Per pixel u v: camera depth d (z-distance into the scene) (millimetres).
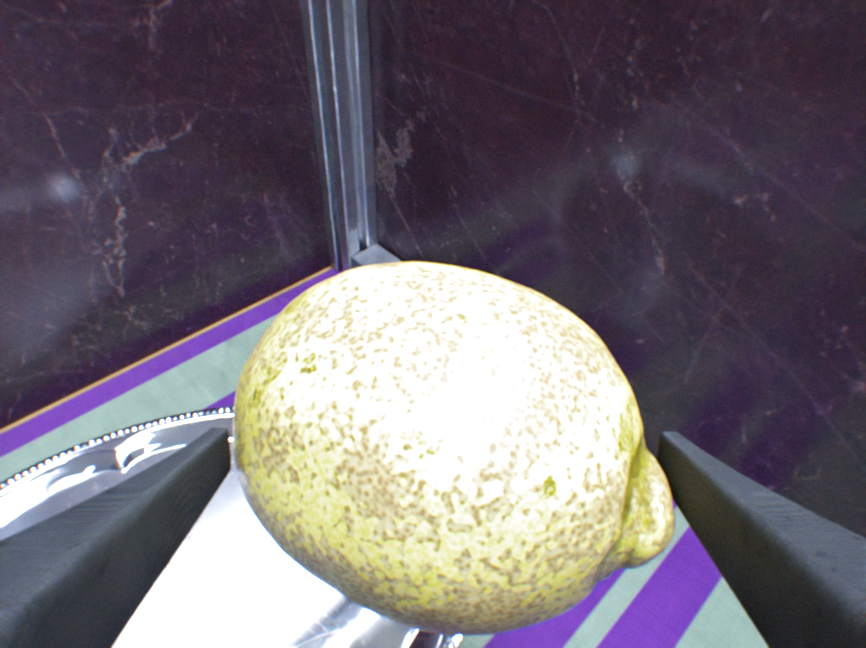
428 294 107
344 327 106
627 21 327
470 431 92
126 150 436
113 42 393
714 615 396
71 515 82
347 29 480
